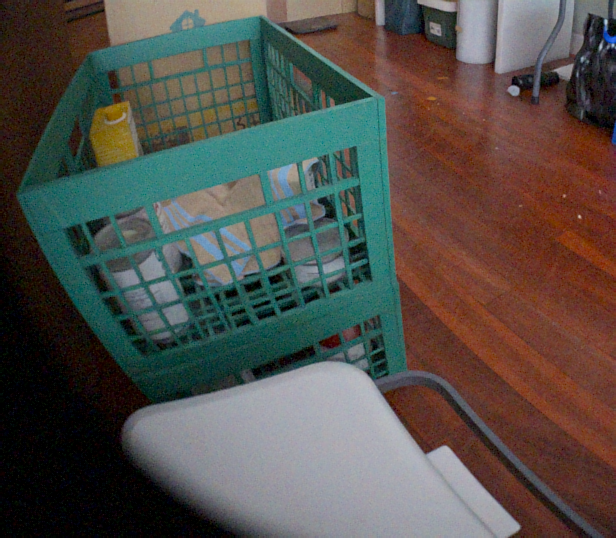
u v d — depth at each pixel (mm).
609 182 1127
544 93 1715
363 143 392
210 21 694
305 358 585
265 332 384
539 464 435
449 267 833
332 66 466
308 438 242
